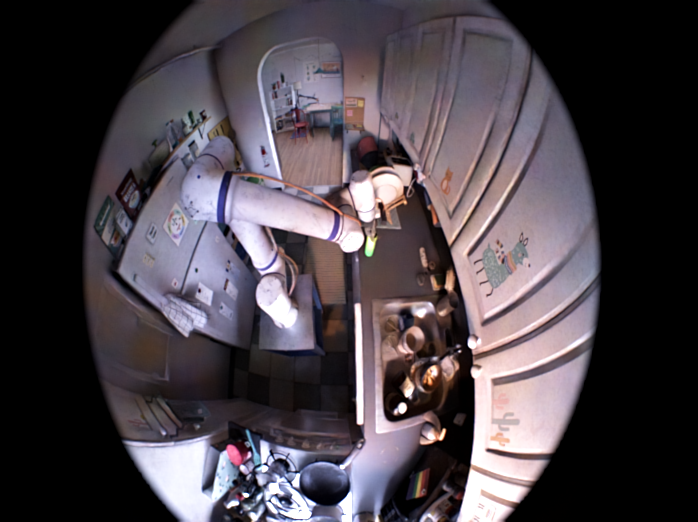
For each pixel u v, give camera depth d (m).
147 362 0.311
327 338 1.650
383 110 1.145
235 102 1.299
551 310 0.079
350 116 1.734
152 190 0.338
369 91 1.448
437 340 0.782
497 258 0.266
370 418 0.610
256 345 1.578
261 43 0.760
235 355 1.497
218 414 0.615
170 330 0.616
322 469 0.451
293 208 0.437
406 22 0.539
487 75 0.118
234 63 0.835
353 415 1.154
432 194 0.598
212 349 1.115
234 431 0.506
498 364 0.219
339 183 2.776
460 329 0.721
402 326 0.899
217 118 1.215
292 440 0.585
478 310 0.339
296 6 0.452
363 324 0.824
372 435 0.568
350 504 0.355
